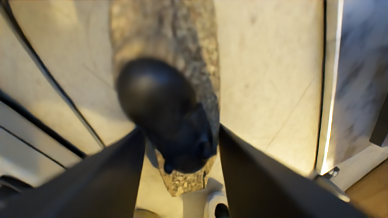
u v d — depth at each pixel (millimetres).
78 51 66
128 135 60
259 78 82
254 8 63
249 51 74
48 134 90
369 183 161
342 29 60
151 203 141
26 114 81
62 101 79
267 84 84
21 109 79
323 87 88
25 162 64
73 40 63
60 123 87
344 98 83
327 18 64
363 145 113
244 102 89
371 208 152
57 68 69
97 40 65
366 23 59
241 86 84
